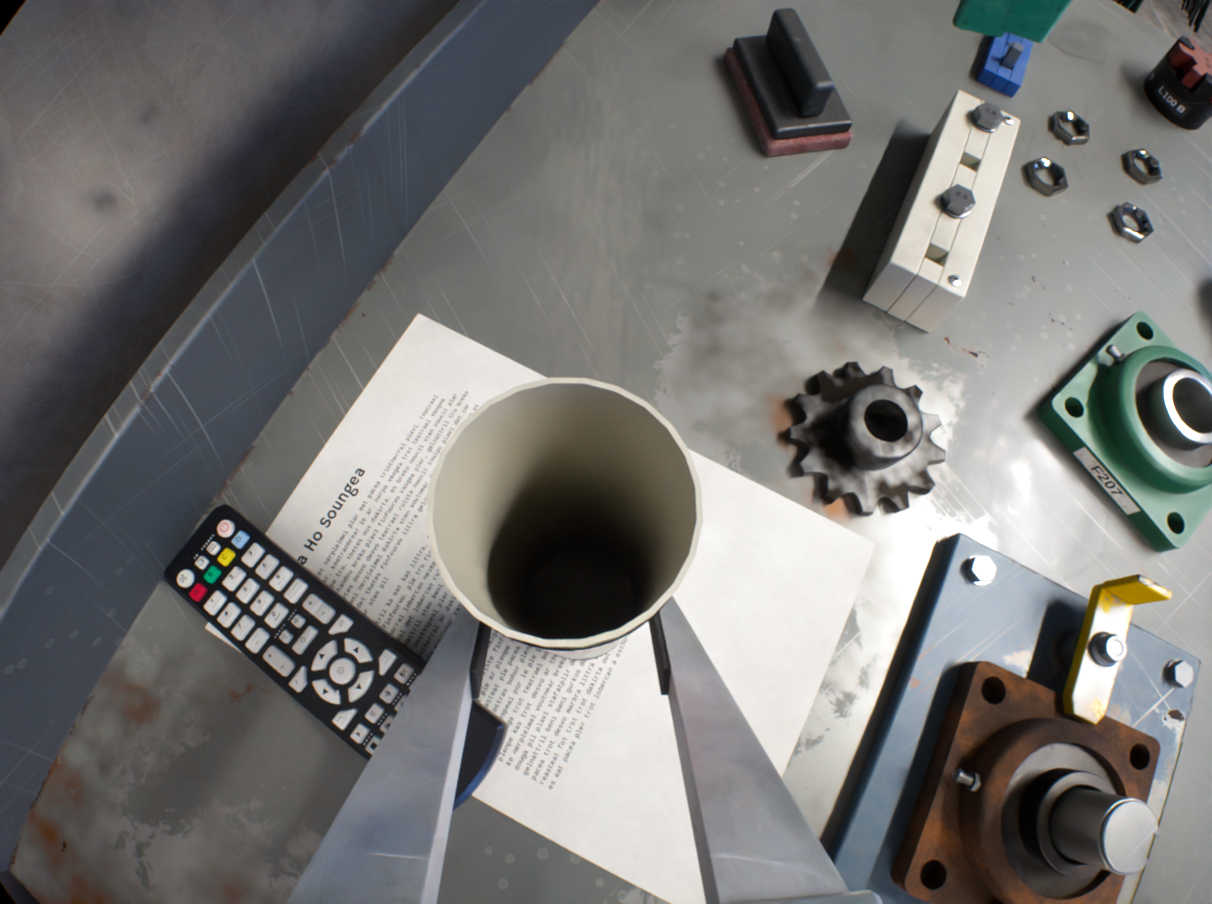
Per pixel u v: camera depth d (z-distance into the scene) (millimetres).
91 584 277
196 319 276
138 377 267
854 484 354
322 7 288
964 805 282
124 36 207
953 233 368
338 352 372
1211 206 451
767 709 322
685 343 385
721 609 336
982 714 300
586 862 297
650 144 431
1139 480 356
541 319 385
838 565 346
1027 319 403
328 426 358
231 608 306
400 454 354
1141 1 872
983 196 379
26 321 226
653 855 298
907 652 335
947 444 373
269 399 347
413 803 125
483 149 423
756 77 428
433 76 342
